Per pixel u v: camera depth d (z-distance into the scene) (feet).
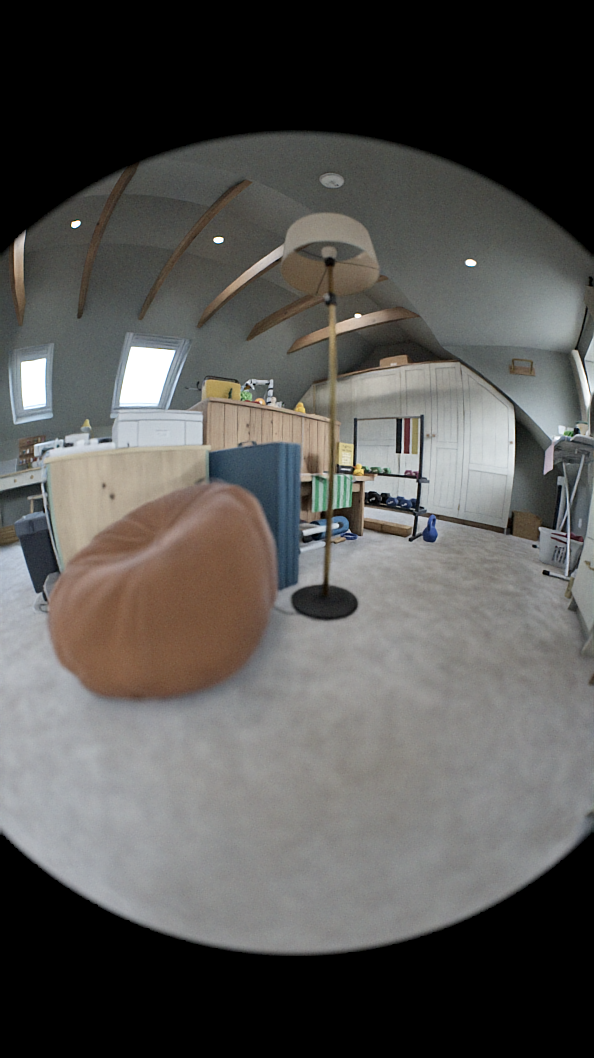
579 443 2.433
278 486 2.988
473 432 7.084
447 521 8.723
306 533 4.502
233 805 0.831
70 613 1.246
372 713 1.514
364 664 2.041
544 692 1.231
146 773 0.902
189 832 0.601
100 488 2.724
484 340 5.140
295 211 1.766
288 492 3.104
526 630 2.144
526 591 3.077
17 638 1.586
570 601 2.287
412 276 3.307
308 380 11.392
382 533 6.615
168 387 8.483
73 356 4.459
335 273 2.278
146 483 3.197
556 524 5.786
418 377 7.923
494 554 4.958
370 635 2.455
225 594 1.566
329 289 1.971
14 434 4.846
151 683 1.266
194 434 3.751
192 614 1.421
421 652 2.127
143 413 3.056
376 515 9.275
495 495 7.039
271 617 2.789
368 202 1.210
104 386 6.338
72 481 2.405
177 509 2.441
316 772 1.082
